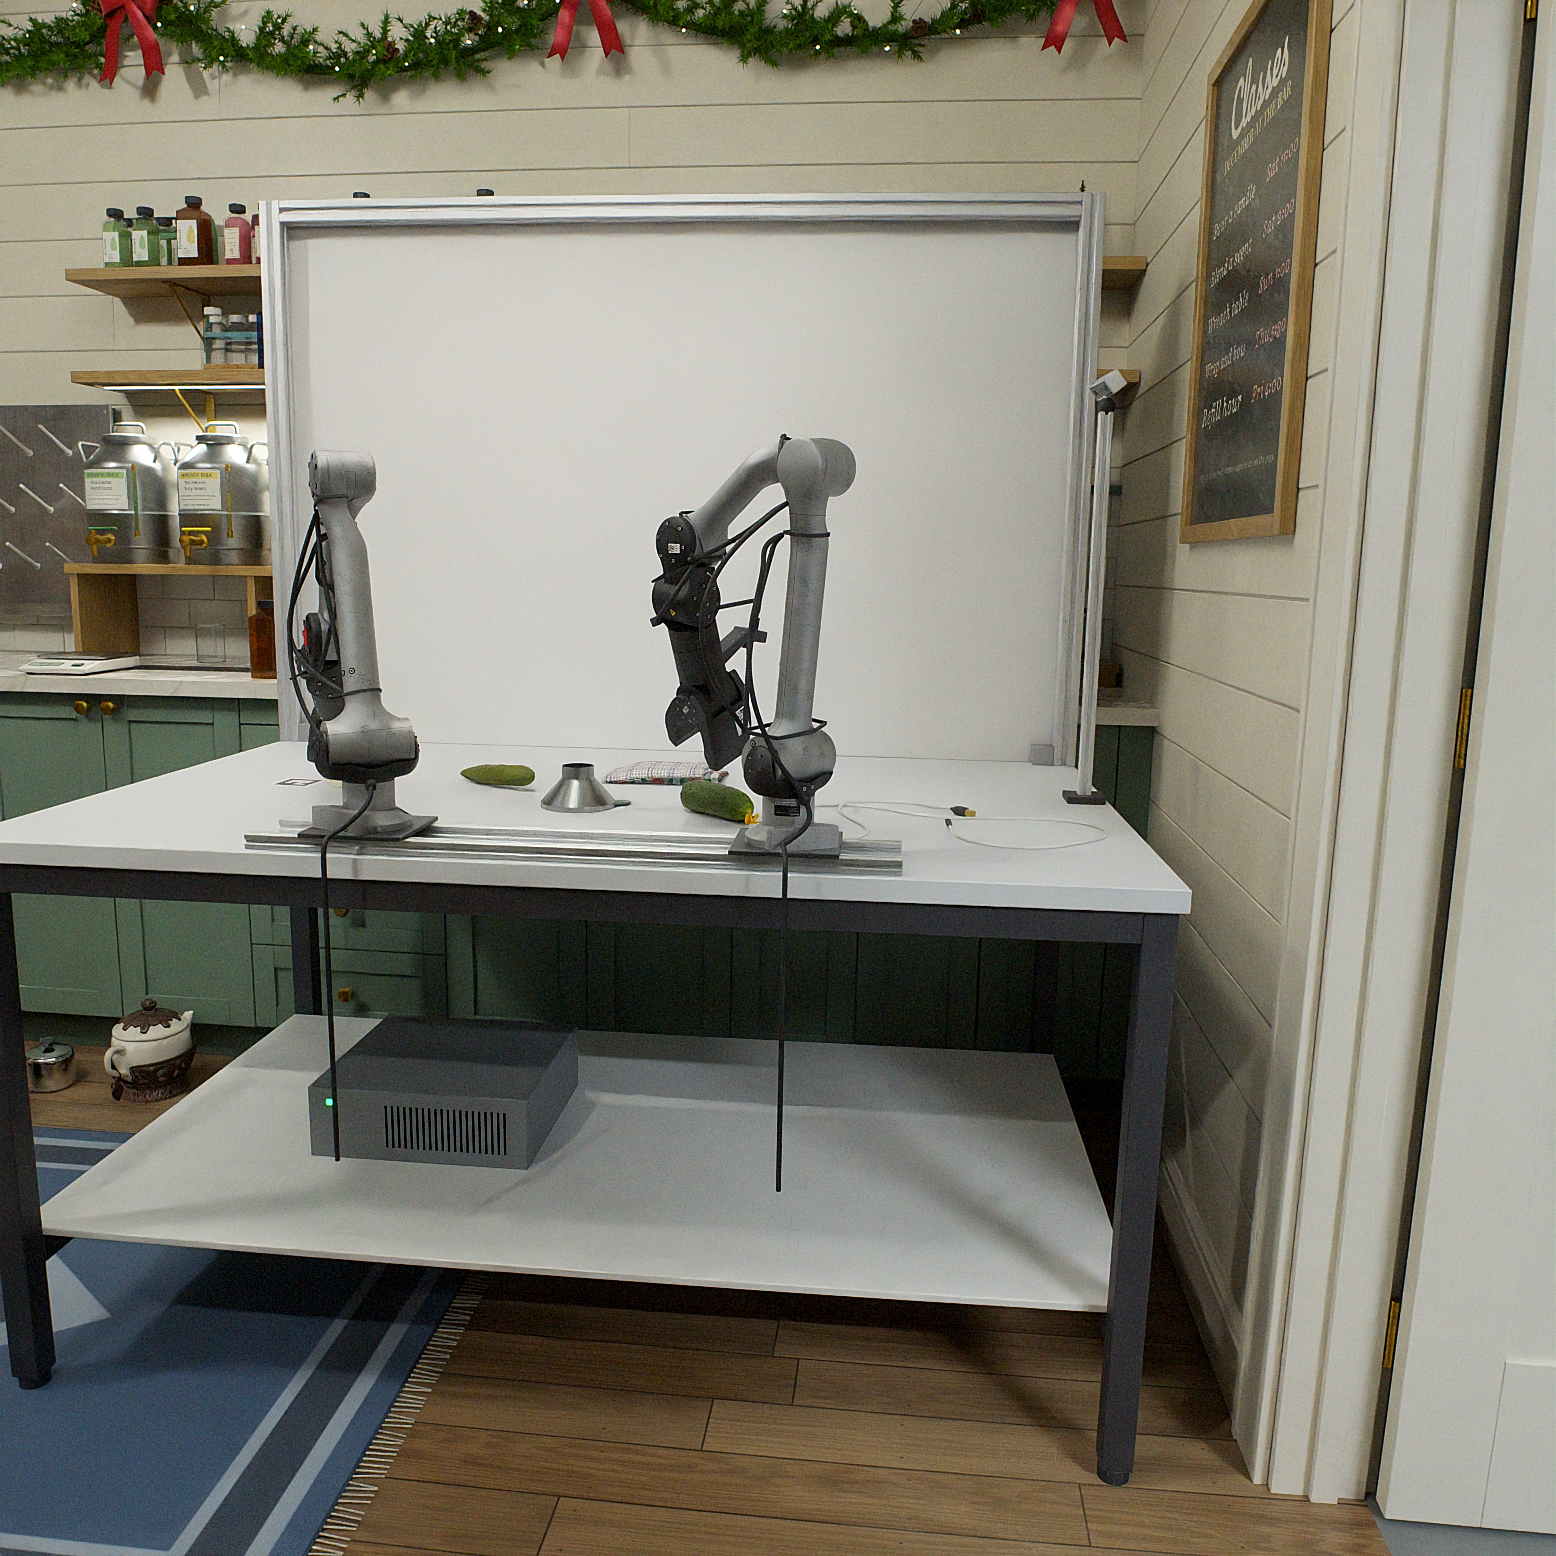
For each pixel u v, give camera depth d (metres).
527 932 2.739
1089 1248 1.732
